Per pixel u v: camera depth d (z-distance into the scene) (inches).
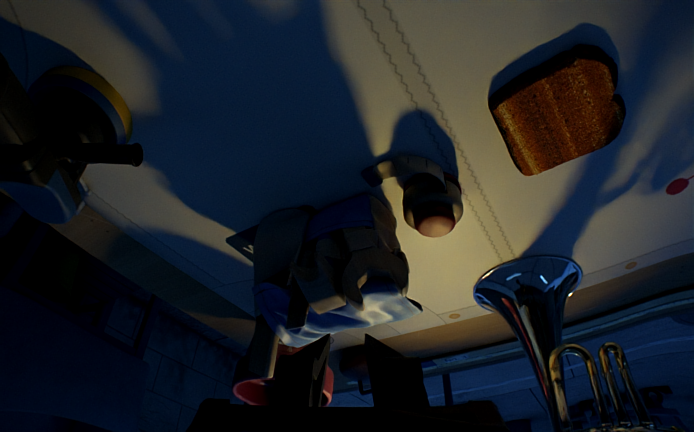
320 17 11.54
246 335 27.32
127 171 16.30
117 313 83.24
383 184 16.37
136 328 86.03
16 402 42.82
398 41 11.99
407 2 11.14
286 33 11.92
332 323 15.76
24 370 44.16
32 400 43.84
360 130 14.42
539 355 18.44
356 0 11.15
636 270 20.51
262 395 23.28
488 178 15.95
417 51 12.20
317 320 15.85
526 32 11.57
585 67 11.69
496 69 12.52
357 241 14.73
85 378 49.96
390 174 15.49
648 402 139.12
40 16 11.40
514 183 16.10
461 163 15.42
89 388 49.85
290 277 14.88
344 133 14.54
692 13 10.79
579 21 11.13
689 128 13.61
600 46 11.64
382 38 11.94
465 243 19.07
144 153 15.56
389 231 15.89
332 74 12.85
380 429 6.65
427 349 28.06
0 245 66.07
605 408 15.32
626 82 12.46
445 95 13.28
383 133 14.49
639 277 21.02
